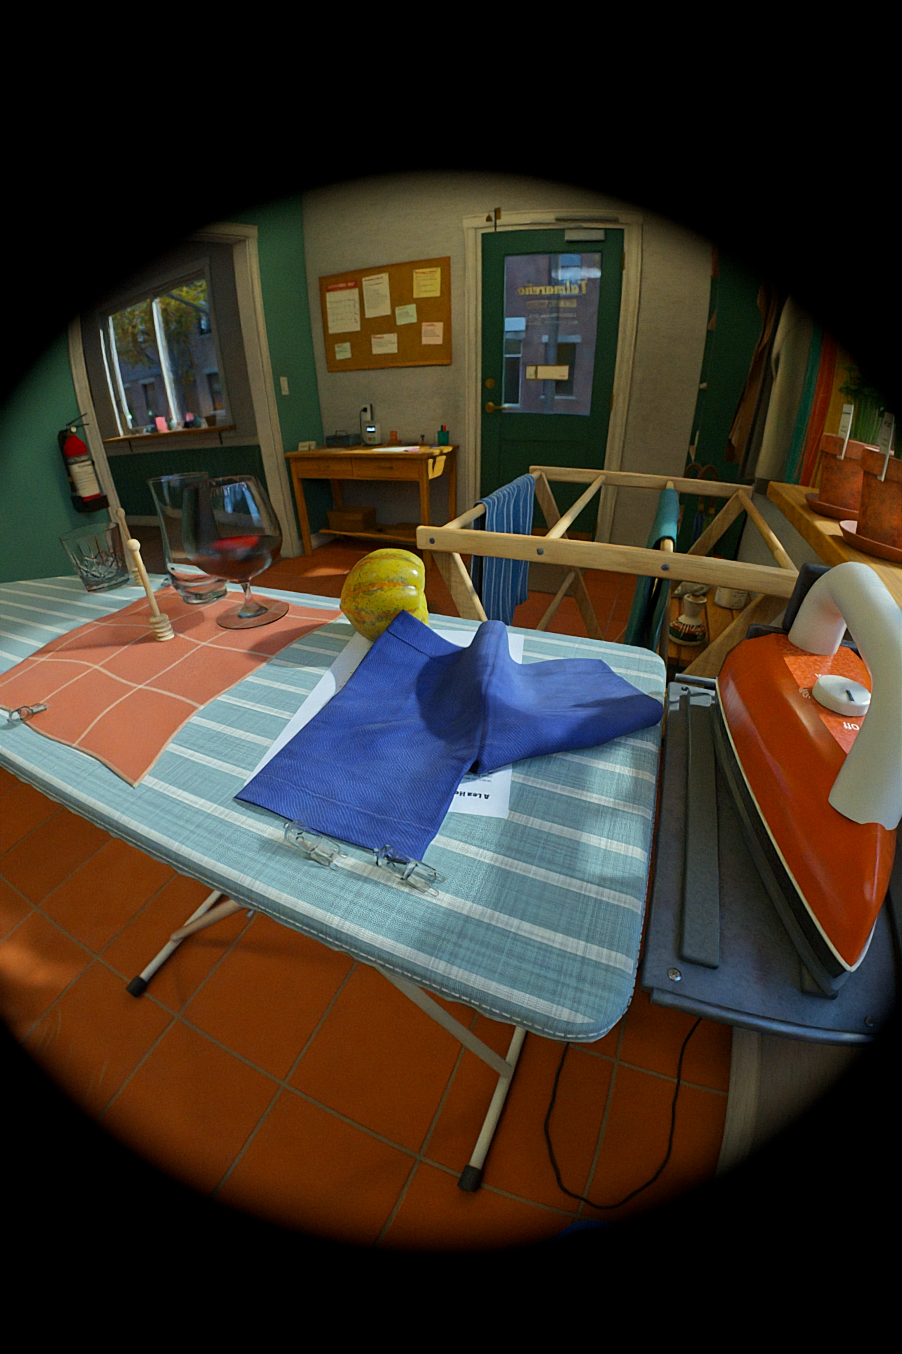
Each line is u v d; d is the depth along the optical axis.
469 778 0.313
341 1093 0.850
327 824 0.280
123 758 0.335
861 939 0.180
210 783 0.314
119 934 1.118
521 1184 0.715
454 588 0.677
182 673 0.434
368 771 0.316
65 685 0.426
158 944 1.102
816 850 0.213
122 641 0.500
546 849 0.265
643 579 0.716
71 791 0.309
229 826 0.283
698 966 0.219
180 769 0.326
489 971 0.210
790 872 0.226
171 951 1.070
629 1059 0.884
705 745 0.347
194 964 1.064
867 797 0.196
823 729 0.244
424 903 0.239
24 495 1.813
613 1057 0.890
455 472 3.322
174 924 1.149
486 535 0.598
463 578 0.664
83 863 1.300
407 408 3.243
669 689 0.423
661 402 2.629
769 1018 0.188
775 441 1.301
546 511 1.114
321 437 3.582
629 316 2.427
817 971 0.198
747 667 0.328
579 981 0.204
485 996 0.205
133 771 0.323
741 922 0.236
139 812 0.292
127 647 0.487
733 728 0.318
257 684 0.417
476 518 0.809
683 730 0.372
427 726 0.353
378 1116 0.817
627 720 0.332
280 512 3.436
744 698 0.312
